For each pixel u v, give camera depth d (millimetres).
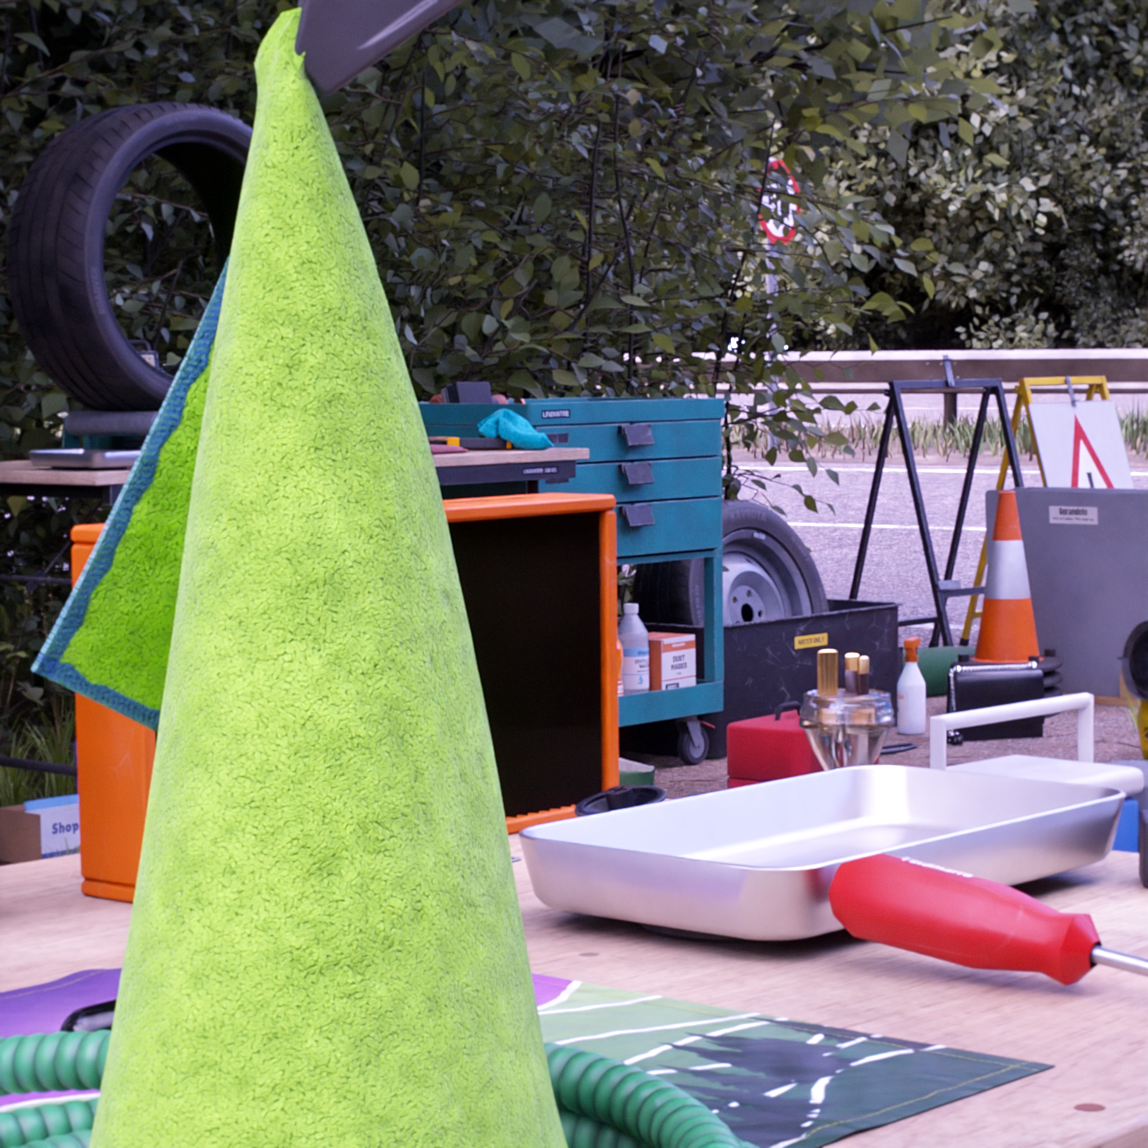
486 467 6478
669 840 1194
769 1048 920
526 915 1149
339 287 635
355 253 641
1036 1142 808
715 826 1216
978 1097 858
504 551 1340
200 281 8977
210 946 601
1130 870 1228
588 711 1384
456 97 9730
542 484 6918
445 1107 612
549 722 1369
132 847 1176
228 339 631
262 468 623
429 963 616
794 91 10190
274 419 624
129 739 1173
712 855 1209
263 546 619
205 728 614
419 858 620
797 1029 946
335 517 624
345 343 633
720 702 7465
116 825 1182
